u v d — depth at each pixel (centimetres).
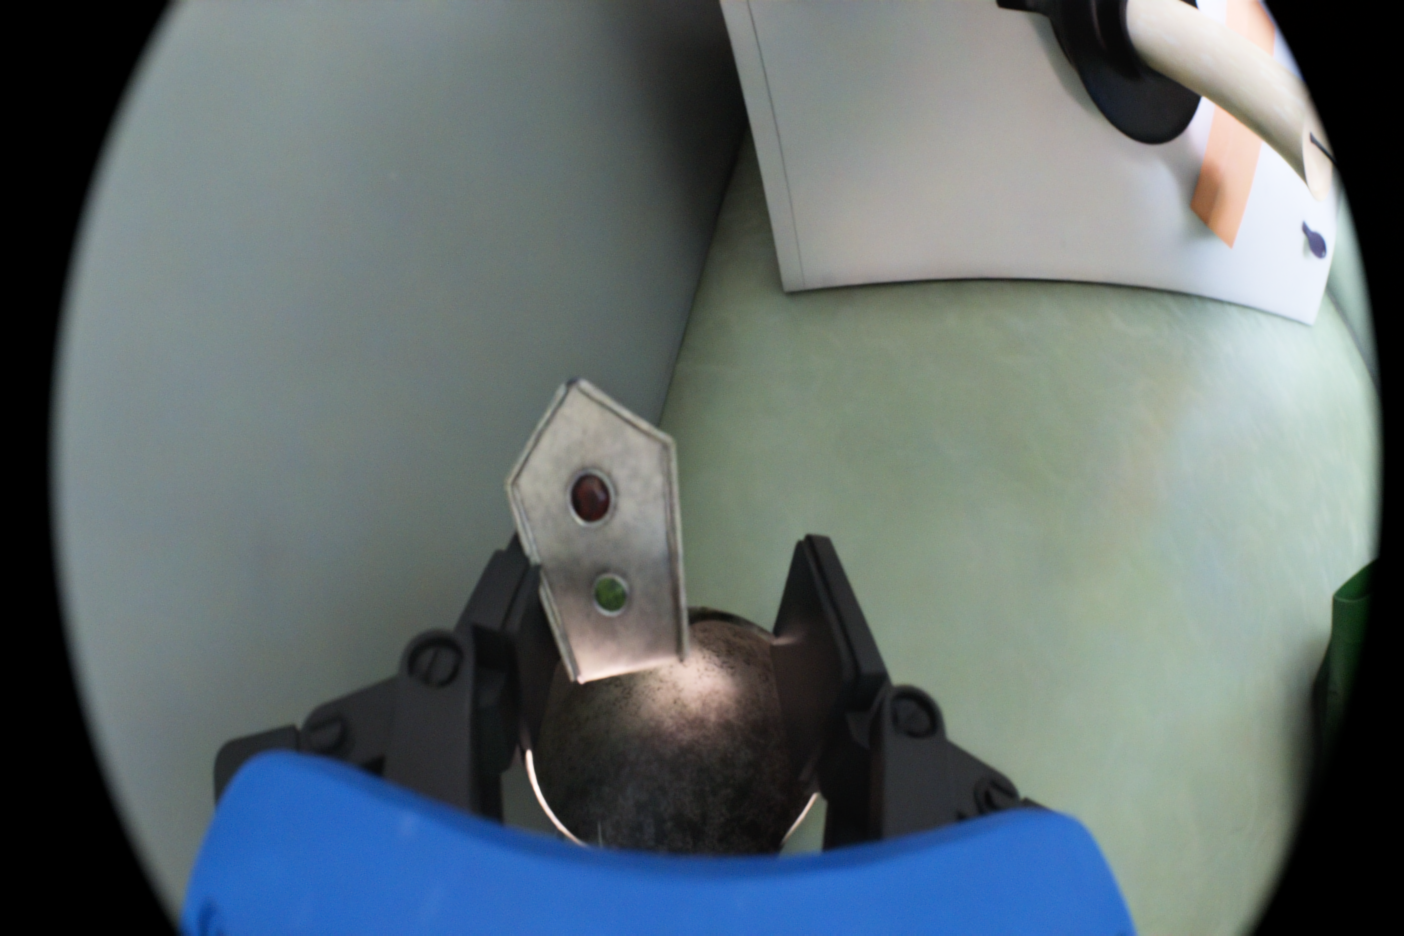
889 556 18.6
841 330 27.9
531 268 15.7
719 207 43.4
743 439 25.0
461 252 12.1
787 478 22.7
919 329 25.9
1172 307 19.8
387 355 9.5
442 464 11.6
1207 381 15.6
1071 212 20.7
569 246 18.2
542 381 16.5
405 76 8.4
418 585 10.3
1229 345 15.6
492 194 13.2
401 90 8.4
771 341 29.1
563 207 17.6
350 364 8.3
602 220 21.0
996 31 14.9
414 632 10.0
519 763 6.8
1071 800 10.0
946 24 15.9
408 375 10.3
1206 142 10.7
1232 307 16.8
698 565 21.3
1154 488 14.7
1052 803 10.3
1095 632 13.0
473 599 7.0
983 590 16.2
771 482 22.8
